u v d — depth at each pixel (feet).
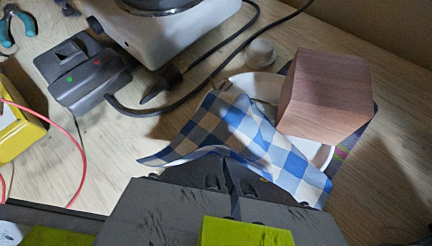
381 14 1.004
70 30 1.278
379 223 0.682
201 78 1.029
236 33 1.136
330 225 0.269
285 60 1.053
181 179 0.307
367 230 0.675
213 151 0.586
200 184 0.304
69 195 0.788
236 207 0.283
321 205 0.660
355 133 0.834
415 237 0.656
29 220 0.225
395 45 1.047
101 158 0.854
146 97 0.928
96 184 0.803
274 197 0.313
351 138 0.825
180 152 0.789
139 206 0.235
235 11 1.163
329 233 0.257
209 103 0.834
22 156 0.880
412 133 0.826
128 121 0.933
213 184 0.308
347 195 0.730
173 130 0.898
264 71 1.027
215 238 0.182
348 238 0.667
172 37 0.938
